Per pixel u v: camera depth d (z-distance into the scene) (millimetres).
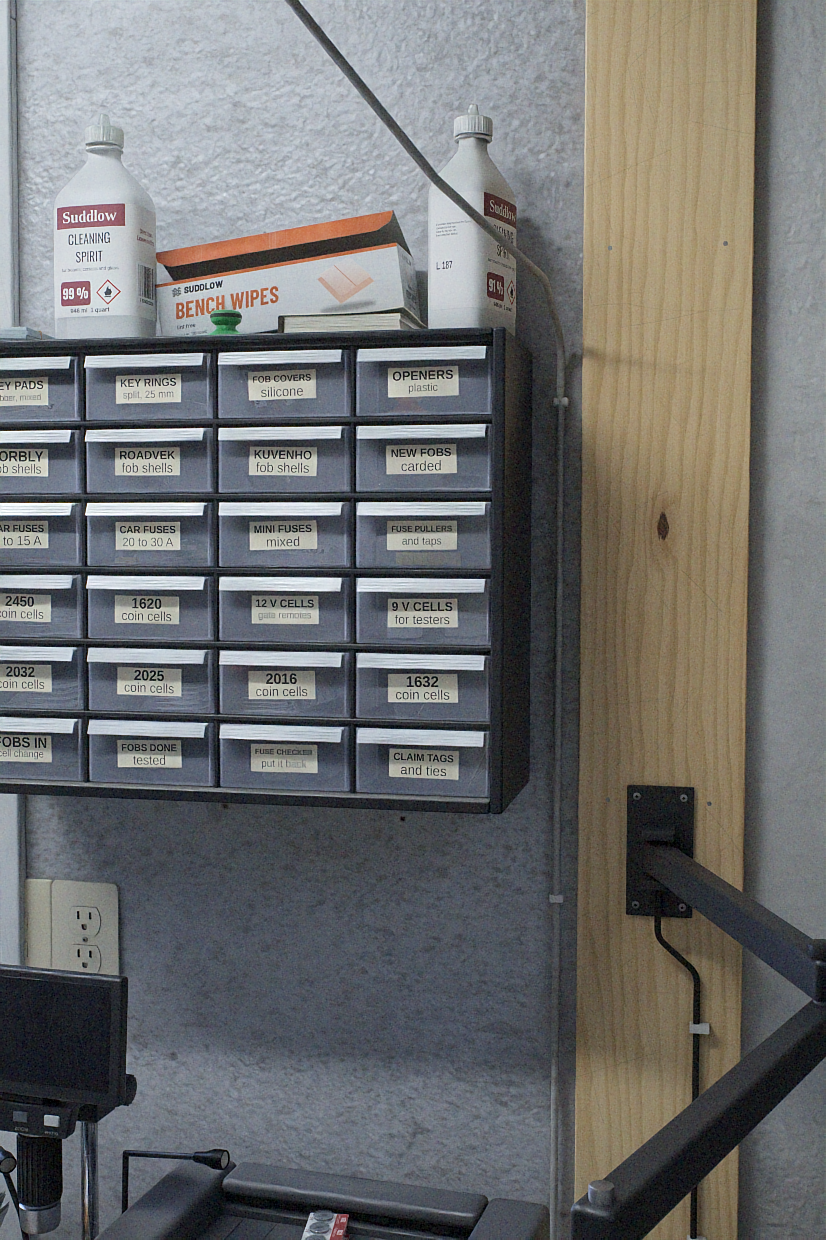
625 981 1354
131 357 1266
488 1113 1409
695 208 1304
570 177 1344
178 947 1467
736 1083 811
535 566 1370
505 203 1287
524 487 1315
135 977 1479
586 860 1356
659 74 1304
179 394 1268
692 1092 1340
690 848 1331
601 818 1351
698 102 1298
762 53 1303
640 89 1308
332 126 1389
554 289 1353
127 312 1309
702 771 1329
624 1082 1360
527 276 1357
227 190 1414
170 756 1288
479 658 1217
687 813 1330
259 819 1442
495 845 1393
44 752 1313
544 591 1370
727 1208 1346
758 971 1347
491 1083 1406
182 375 1427
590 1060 1365
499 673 1210
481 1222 1171
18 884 1482
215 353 1260
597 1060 1364
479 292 1259
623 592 1336
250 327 1323
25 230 1461
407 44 1369
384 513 1224
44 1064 1166
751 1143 1357
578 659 1367
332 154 1390
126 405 1379
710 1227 1350
